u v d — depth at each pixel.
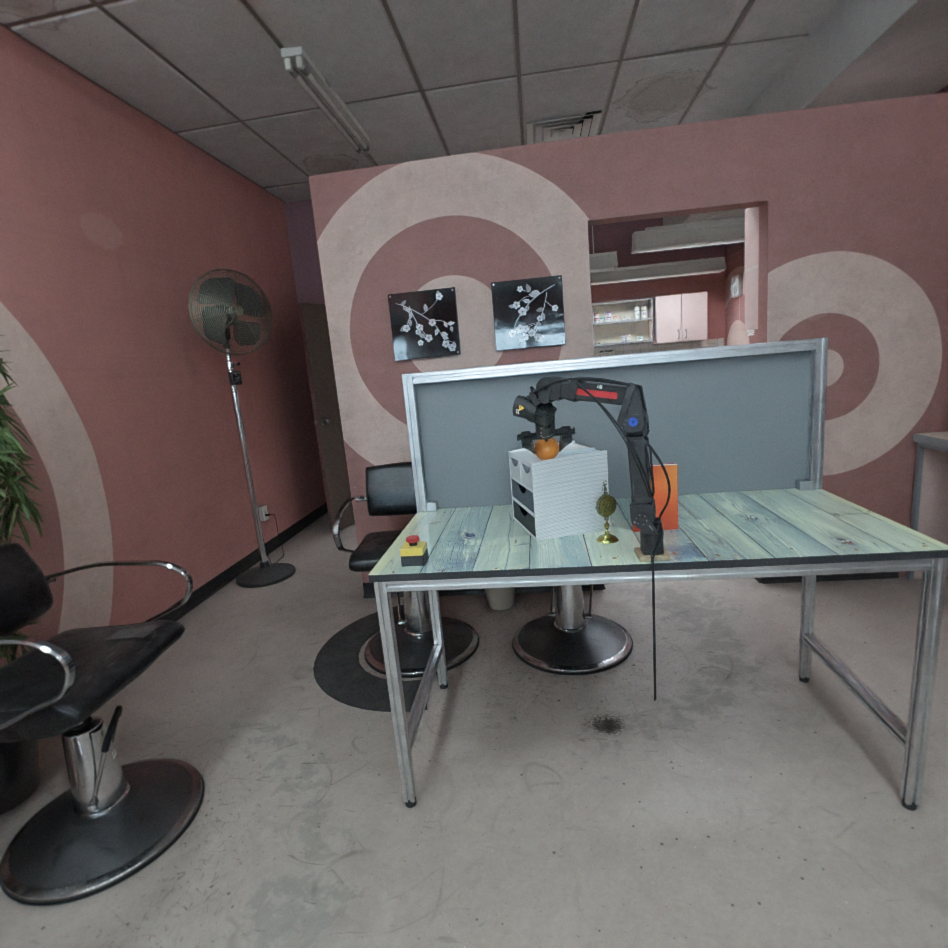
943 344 2.723
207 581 3.641
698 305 6.629
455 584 1.536
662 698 2.142
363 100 3.380
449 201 2.856
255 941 1.325
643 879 1.401
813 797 1.601
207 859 1.577
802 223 2.684
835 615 2.649
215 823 1.710
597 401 1.375
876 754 1.741
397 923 1.344
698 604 2.905
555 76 3.283
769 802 1.601
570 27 2.790
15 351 2.367
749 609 2.796
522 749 1.930
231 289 3.432
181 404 3.487
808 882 1.346
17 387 2.368
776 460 2.028
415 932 1.318
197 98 3.138
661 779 1.732
